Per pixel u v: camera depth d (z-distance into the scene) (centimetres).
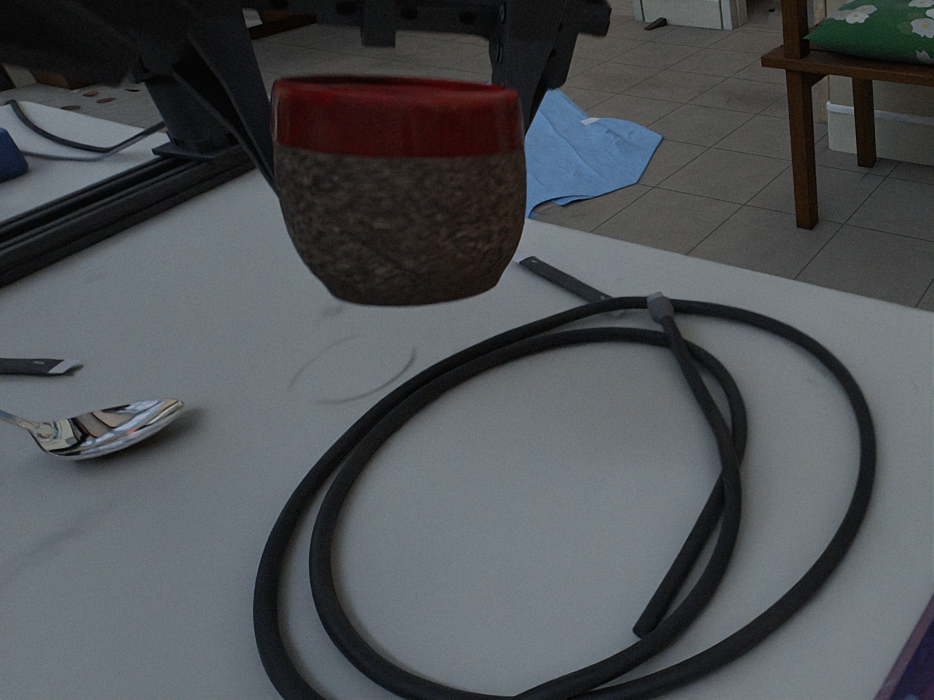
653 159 247.6
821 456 37.8
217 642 30.5
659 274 52.2
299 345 46.8
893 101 232.9
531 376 43.6
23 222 57.0
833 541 32.7
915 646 29.1
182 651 30.2
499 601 31.7
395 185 21.3
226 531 35.1
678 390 42.2
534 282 51.8
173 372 44.9
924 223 207.1
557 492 36.4
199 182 64.8
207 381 44.2
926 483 36.2
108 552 34.3
